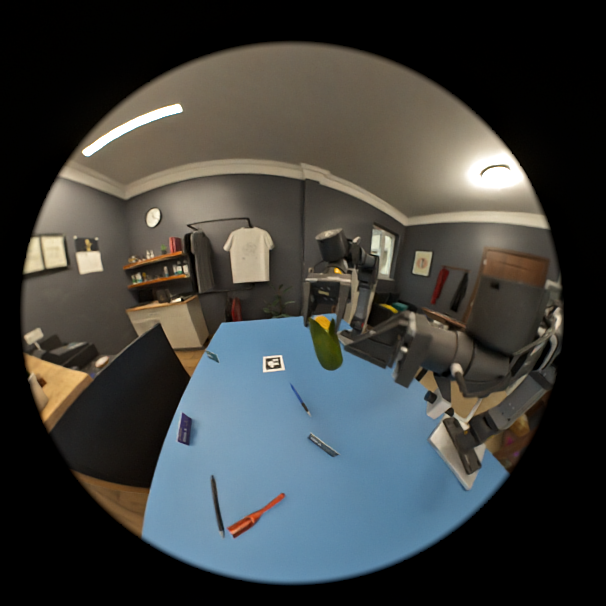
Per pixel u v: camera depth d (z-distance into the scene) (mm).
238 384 380
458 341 59
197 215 1048
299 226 1483
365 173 919
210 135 366
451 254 1104
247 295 1710
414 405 246
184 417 202
